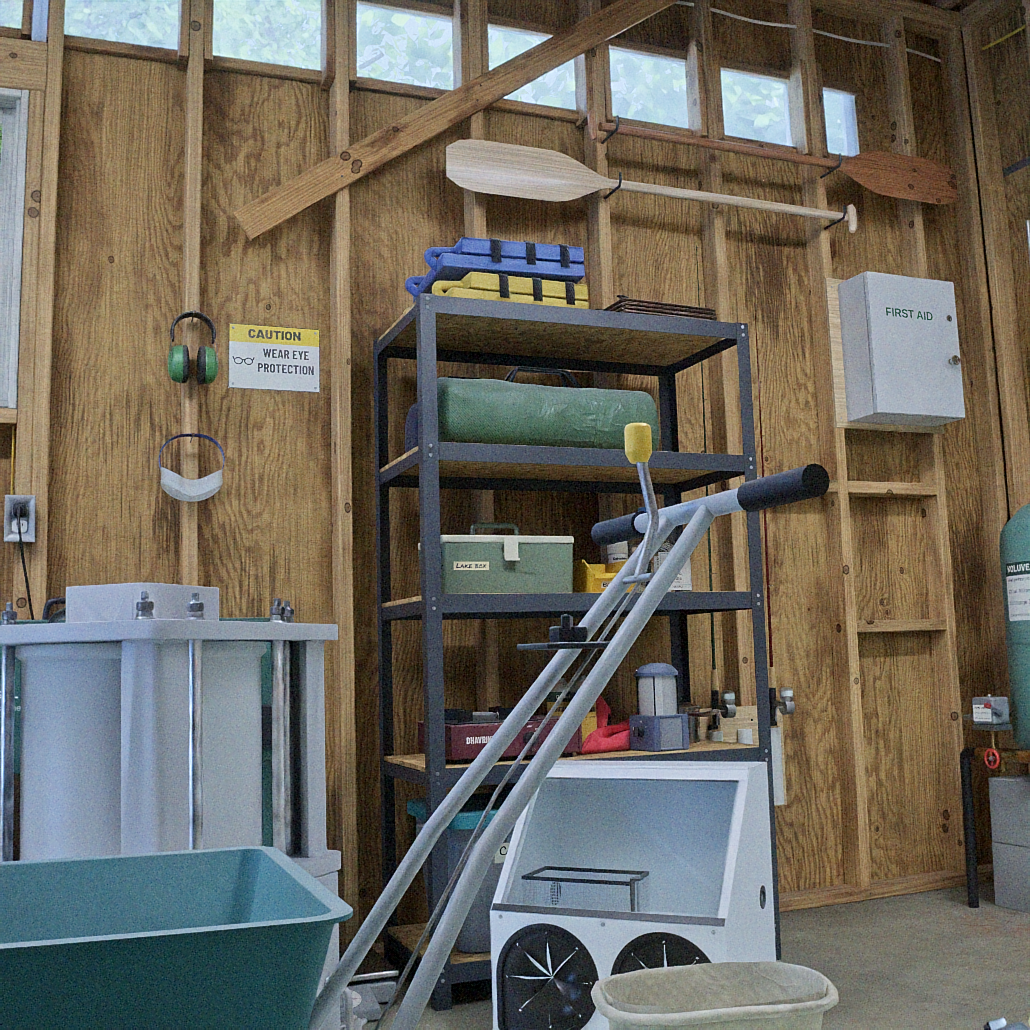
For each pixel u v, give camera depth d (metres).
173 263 3.099
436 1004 2.567
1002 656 3.913
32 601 2.778
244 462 3.102
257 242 3.192
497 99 3.405
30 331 2.856
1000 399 3.994
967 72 4.151
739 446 3.686
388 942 2.946
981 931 3.089
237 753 1.639
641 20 3.637
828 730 3.674
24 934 1.072
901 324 3.674
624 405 2.997
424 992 0.939
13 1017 0.769
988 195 4.061
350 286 3.275
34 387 2.846
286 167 3.250
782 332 3.806
